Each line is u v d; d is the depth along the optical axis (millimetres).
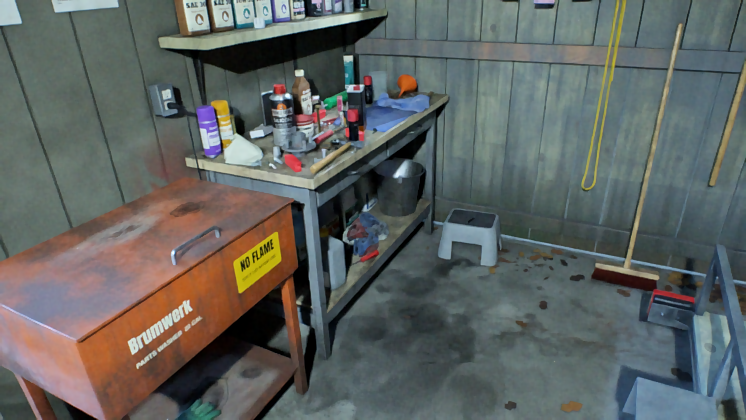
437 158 3089
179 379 1878
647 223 2670
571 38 2459
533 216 2918
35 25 1380
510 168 2897
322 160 1785
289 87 2480
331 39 2739
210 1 1755
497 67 2685
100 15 1544
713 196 2465
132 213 1560
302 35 2497
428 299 2550
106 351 1089
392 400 1953
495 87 2736
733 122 2224
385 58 2963
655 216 2636
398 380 2049
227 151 1884
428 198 3068
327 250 2130
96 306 1116
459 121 2918
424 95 2618
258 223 1484
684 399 1145
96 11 1530
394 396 1972
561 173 2771
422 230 3231
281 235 1614
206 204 1605
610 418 1841
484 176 2995
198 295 1319
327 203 2530
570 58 2466
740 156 2339
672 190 2542
